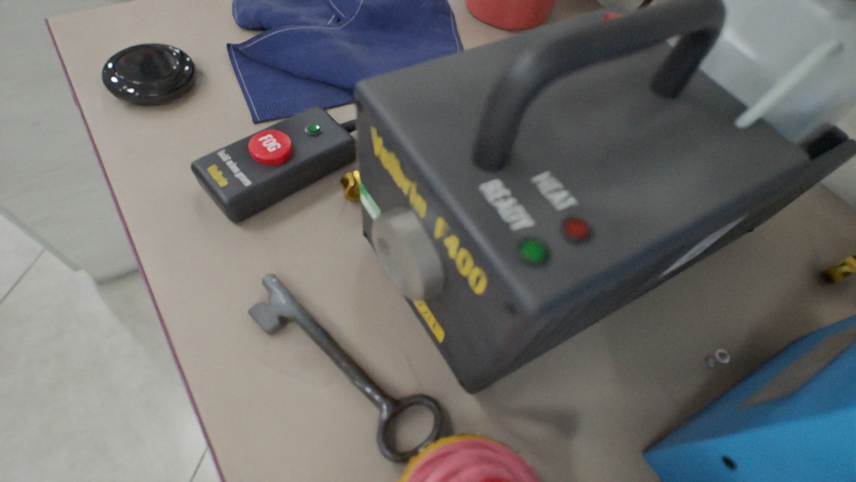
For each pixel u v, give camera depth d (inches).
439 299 8.24
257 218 11.59
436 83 7.42
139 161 12.10
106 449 39.21
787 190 9.19
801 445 5.95
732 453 7.09
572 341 10.77
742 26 8.04
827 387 6.35
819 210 13.69
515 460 8.03
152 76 12.88
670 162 7.05
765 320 11.59
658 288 11.74
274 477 8.75
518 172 6.64
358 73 13.81
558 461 9.40
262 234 11.37
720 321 11.44
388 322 10.55
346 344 10.19
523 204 6.35
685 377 10.60
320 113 12.35
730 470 7.29
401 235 7.23
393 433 9.35
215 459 8.84
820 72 7.55
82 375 41.98
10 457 38.21
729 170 7.09
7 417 39.67
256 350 9.92
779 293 12.04
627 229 6.31
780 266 12.49
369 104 7.14
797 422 5.85
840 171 13.68
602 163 6.90
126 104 13.04
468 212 6.19
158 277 10.53
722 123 7.63
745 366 10.89
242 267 10.87
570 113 7.38
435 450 8.07
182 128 12.81
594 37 5.47
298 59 13.76
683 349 10.95
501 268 5.84
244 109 13.40
